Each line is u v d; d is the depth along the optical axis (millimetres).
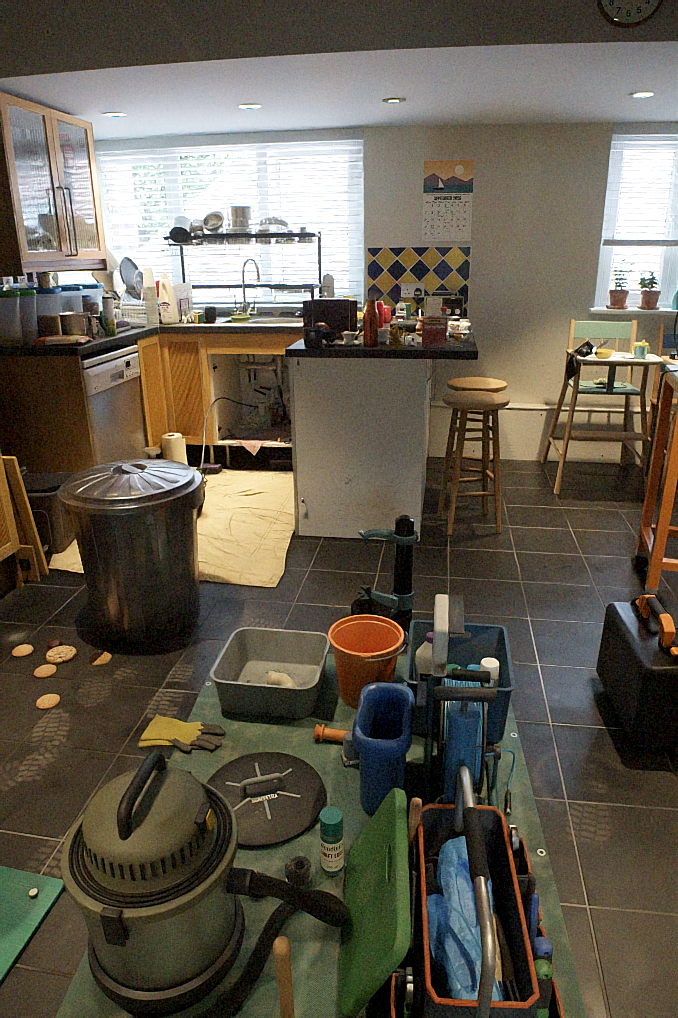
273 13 2406
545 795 1681
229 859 1144
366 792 1608
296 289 4137
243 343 3905
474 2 2300
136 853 1063
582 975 1243
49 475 3215
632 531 3273
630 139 3846
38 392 3193
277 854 1521
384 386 2932
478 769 1506
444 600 1565
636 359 3525
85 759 1818
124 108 3276
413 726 1897
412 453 3024
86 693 2098
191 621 2473
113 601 2300
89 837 1094
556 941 1308
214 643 2369
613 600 2625
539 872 1464
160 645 2358
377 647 2118
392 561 2983
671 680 1696
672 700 1718
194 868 1124
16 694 2092
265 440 4177
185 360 4001
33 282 3671
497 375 4341
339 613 2559
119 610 2311
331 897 1369
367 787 1599
